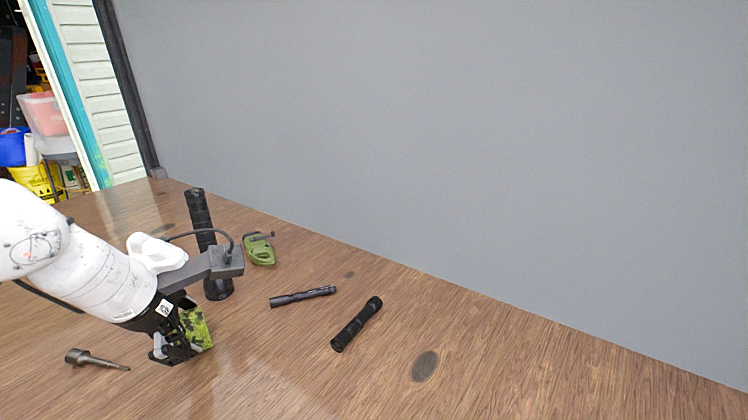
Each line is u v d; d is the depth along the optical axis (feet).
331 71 2.423
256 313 2.253
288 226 3.264
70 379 1.838
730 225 1.522
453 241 2.362
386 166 2.452
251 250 2.718
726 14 1.310
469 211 2.212
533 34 1.677
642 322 1.870
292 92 2.703
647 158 1.602
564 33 1.608
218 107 3.311
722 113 1.411
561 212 1.900
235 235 3.131
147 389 1.779
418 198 2.397
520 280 2.186
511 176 1.983
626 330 1.932
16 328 2.165
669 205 1.619
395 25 2.047
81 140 7.568
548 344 1.999
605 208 1.773
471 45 1.852
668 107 1.497
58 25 6.724
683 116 1.480
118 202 3.785
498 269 2.245
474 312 2.234
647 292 1.803
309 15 2.359
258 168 3.303
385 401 1.704
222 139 3.465
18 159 10.017
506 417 1.626
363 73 2.285
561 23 1.601
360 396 1.729
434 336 2.063
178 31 3.236
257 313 2.253
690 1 1.349
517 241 2.103
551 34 1.637
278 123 2.920
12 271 0.986
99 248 1.267
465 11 1.809
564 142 1.769
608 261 1.855
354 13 2.167
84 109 7.296
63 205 3.737
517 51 1.741
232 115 3.234
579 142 1.732
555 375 1.820
